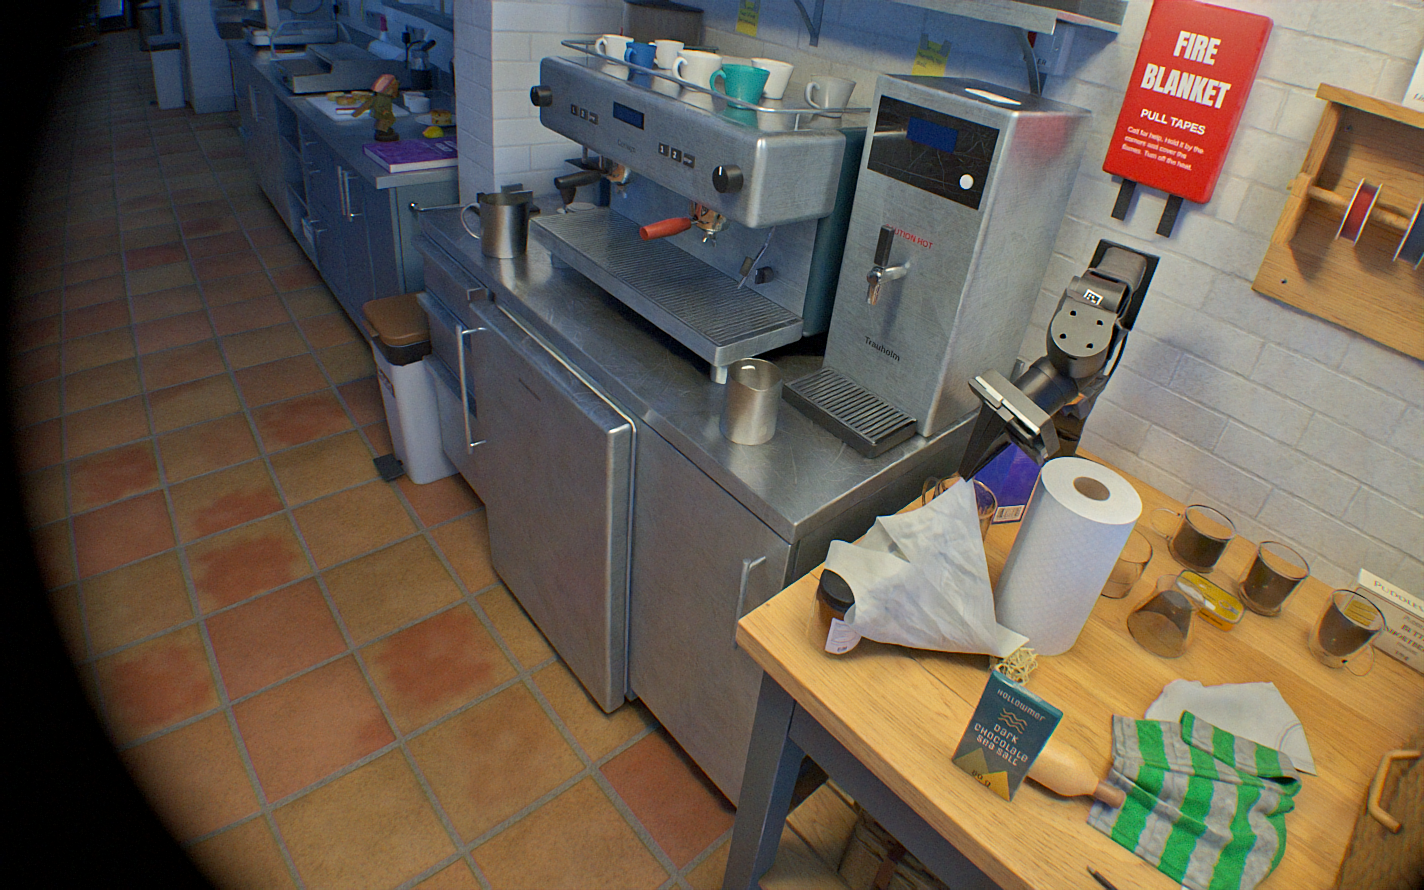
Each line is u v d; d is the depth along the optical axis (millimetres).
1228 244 1096
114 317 2595
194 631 1530
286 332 2749
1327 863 664
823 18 1538
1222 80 1007
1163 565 1085
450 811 1332
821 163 1155
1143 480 1290
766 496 1025
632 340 1362
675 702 1403
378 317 1940
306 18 3677
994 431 780
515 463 1541
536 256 1634
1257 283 1062
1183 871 651
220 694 1415
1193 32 1017
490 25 1712
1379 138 901
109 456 1942
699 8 1744
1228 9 977
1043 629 874
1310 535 1103
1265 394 1108
